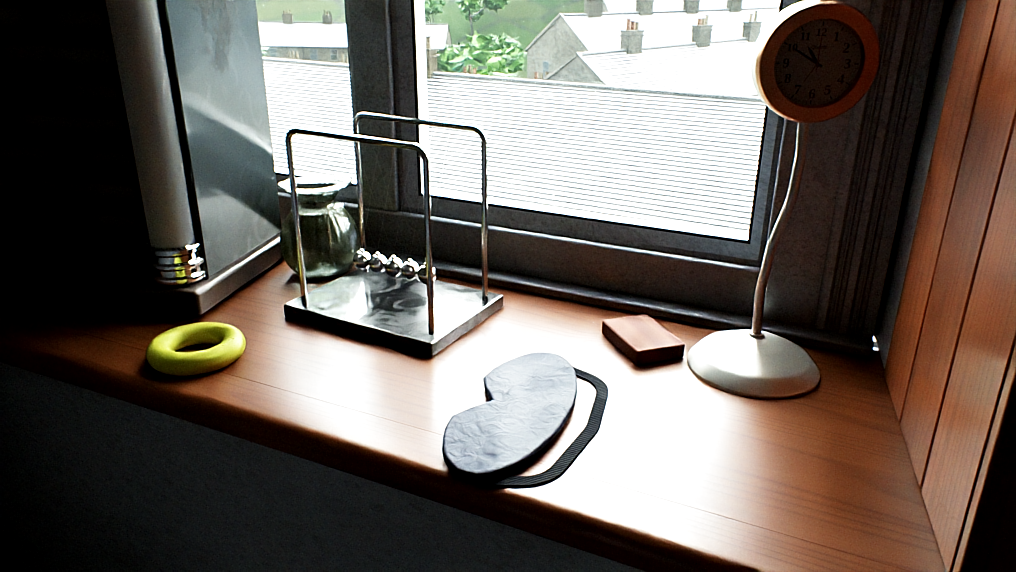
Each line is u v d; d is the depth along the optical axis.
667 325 0.757
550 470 0.534
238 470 0.699
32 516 0.894
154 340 0.676
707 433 0.581
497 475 0.522
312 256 0.834
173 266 0.746
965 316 0.467
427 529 0.617
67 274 0.787
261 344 0.712
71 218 0.784
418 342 0.692
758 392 0.629
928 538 0.477
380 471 0.552
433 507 0.606
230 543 0.743
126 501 0.798
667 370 0.672
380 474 0.553
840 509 0.502
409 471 0.542
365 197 0.911
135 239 0.778
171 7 0.694
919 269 0.588
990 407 0.409
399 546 0.639
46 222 0.800
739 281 0.747
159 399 0.639
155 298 0.758
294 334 0.732
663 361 0.688
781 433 0.582
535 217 0.841
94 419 0.772
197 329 0.702
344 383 0.647
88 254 0.797
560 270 0.830
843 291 0.707
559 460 0.544
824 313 0.718
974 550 0.410
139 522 0.800
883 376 0.666
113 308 0.785
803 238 0.708
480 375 0.661
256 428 0.597
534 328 0.748
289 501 0.682
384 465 0.550
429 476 0.536
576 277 0.824
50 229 0.795
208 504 0.737
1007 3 0.464
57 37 0.714
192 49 0.728
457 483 0.528
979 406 0.425
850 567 0.453
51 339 0.719
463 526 0.598
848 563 0.456
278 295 0.819
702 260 0.760
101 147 0.747
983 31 0.504
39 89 0.746
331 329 0.742
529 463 0.544
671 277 0.777
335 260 0.844
